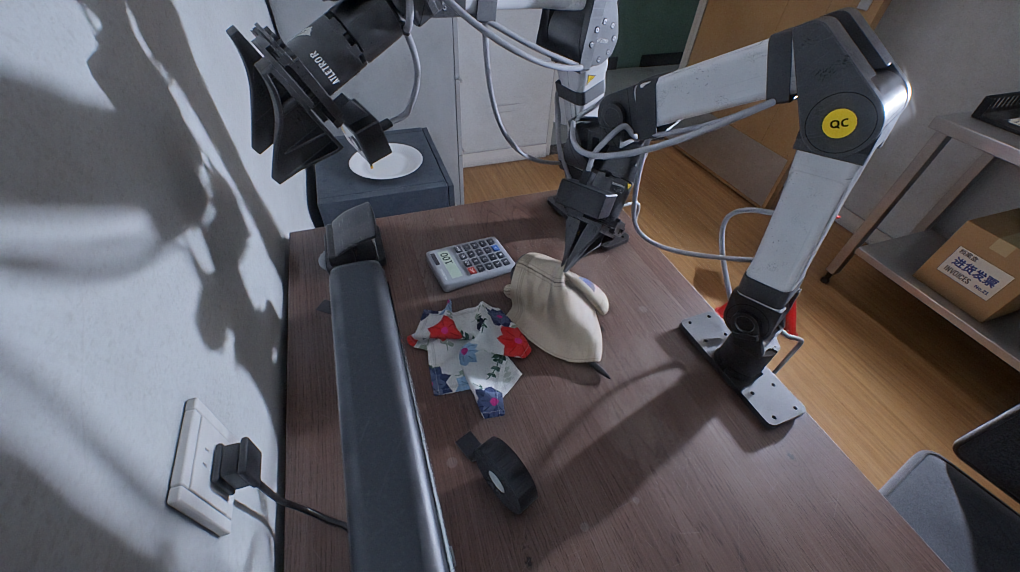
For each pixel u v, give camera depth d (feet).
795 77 1.309
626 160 1.957
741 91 1.462
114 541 0.791
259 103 1.481
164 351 1.092
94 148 0.988
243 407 1.509
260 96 1.471
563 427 1.870
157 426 0.995
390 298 0.501
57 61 0.926
